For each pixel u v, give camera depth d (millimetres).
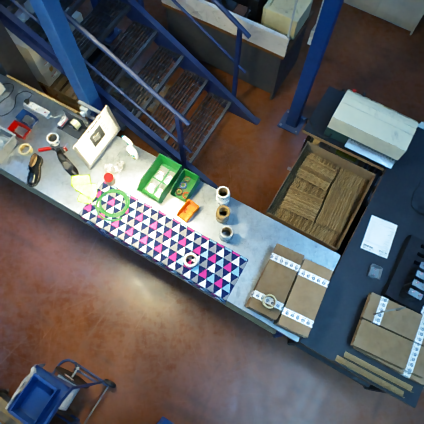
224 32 4055
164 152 4241
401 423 3513
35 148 3469
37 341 3776
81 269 4000
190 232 3206
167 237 3194
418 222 3219
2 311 3870
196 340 3767
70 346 3759
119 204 3291
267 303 2870
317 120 3538
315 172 3553
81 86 3050
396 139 3152
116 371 3684
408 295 2825
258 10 3910
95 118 3428
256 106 4610
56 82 4715
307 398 3594
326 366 3682
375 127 3189
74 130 3512
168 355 3726
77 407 3585
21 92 3656
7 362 3714
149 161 3420
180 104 4628
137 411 3572
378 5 4833
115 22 3840
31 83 4051
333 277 3079
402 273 2993
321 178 3536
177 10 4139
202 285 3064
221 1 4071
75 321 3834
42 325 3824
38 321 3837
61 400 2604
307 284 2913
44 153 3452
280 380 3647
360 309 2998
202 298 3894
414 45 4889
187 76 4301
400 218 3231
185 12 3698
